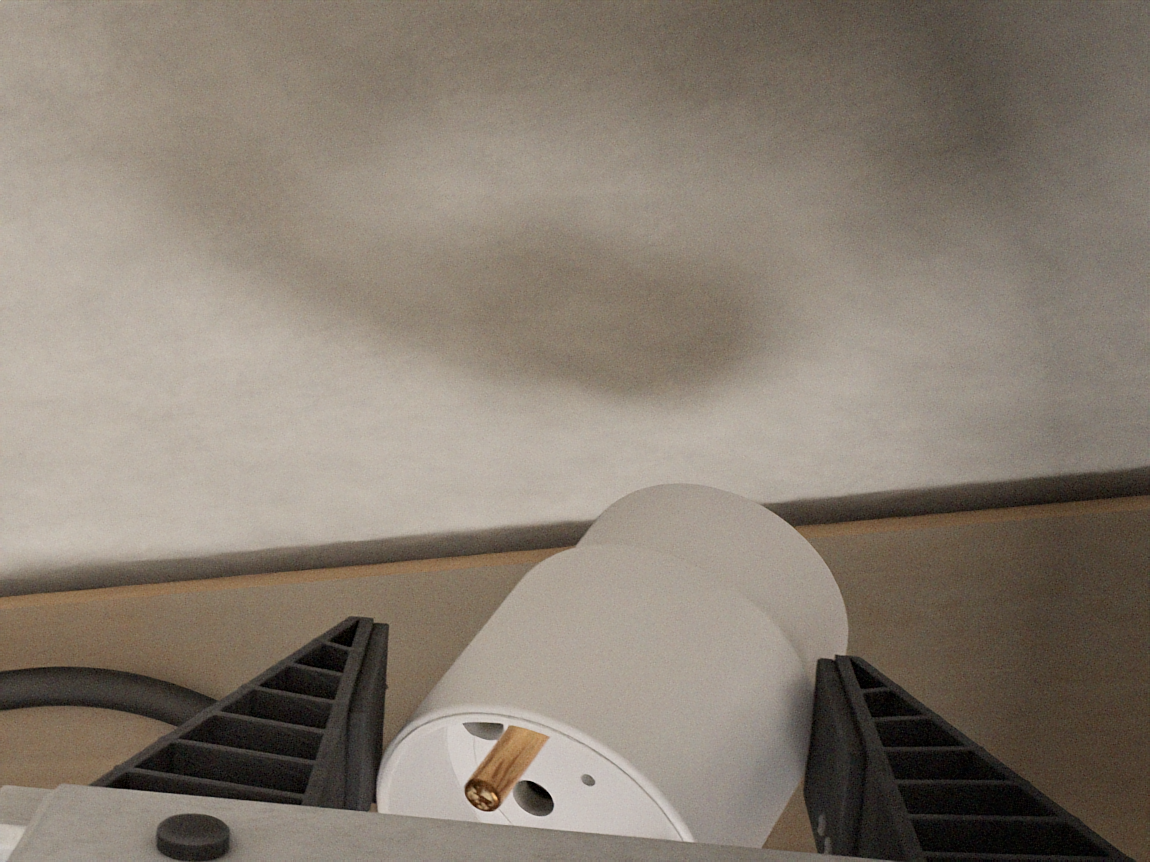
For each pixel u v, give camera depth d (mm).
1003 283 312
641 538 279
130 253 318
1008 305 316
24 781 385
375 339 334
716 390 341
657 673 254
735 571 274
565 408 348
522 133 289
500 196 301
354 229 310
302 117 289
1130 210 295
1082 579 345
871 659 349
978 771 237
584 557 274
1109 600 342
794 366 334
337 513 383
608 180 296
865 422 347
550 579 273
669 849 182
